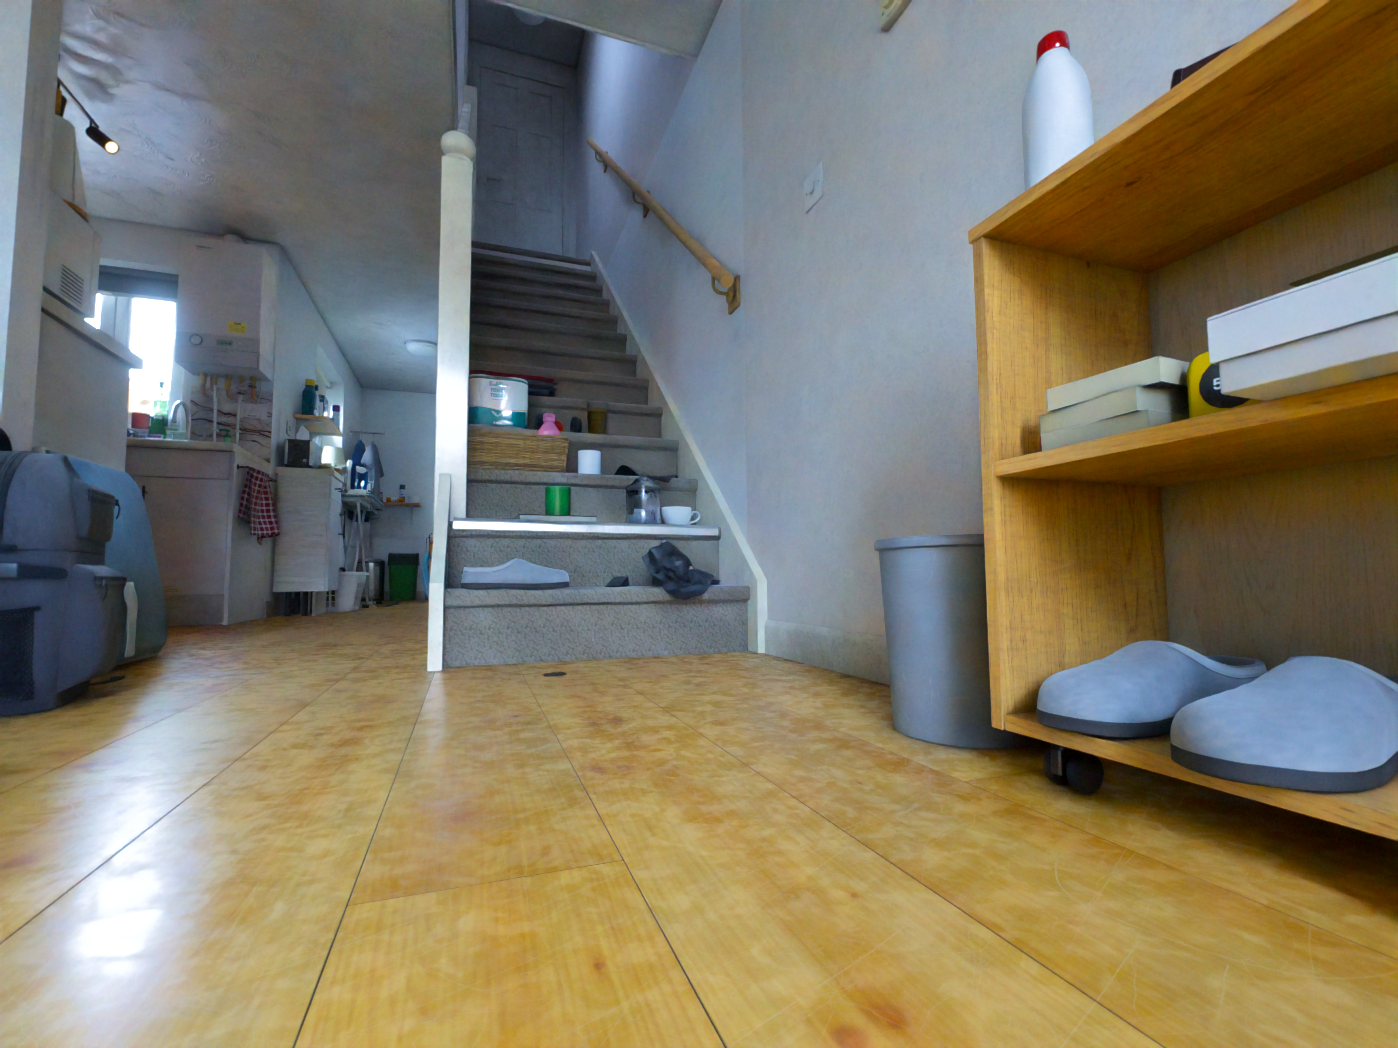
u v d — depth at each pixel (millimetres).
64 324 1609
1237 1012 317
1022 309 719
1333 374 393
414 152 3044
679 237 2356
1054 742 611
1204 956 364
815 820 571
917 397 1226
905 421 1259
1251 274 690
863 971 353
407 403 6914
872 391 1365
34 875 476
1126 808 594
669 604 1794
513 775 708
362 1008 325
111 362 1830
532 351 3041
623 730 913
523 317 3489
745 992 335
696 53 2481
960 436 1116
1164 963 358
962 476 1110
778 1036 303
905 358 1262
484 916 413
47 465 1121
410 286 4432
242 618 3365
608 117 4206
